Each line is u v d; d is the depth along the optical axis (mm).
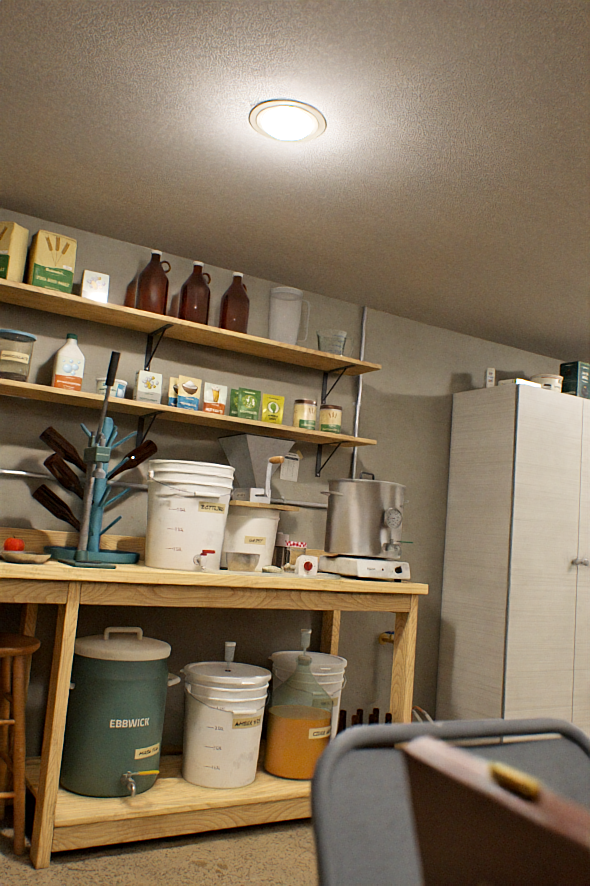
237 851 2397
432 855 505
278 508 2905
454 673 3646
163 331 2966
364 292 3463
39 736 2785
